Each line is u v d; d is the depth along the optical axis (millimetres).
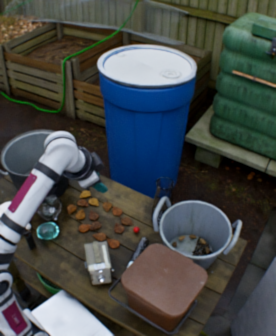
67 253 1243
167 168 2324
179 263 984
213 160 2745
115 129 2163
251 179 2676
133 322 1037
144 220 1364
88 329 1074
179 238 1249
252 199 2508
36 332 757
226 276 1161
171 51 2183
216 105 2485
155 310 917
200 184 2638
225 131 2558
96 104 3041
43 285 1705
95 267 1070
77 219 1367
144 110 1910
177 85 1831
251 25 2152
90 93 3225
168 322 931
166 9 3208
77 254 1241
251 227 2310
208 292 1115
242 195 2545
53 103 3379
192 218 1251
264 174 2719
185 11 3089
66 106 3245
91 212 1388
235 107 2398
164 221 1169
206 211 1214
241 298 1896
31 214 579
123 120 2057
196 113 3386
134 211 1399
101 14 3731
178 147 2288
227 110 2436
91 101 3053
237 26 2104
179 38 3398
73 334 1057
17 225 560
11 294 619
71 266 1200
